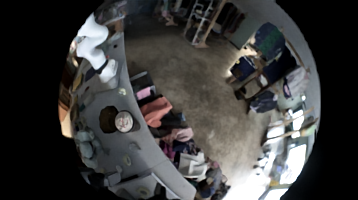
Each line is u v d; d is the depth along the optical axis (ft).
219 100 5.594
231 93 6.294
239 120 5.489
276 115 8.766
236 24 5.348
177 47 6.733
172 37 7.400
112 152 0.839
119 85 1.363
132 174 0.809
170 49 6.347
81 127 0.557
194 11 4.921
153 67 5.094
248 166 4.123
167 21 9.402
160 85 4.734
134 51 5.212
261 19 3.732
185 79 5.433
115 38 1.860
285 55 1.962
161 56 5.708
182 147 2.887
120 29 4.398
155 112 3.122
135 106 1.342
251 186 3.189
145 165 0.989
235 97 6.276
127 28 6.694
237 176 3.613
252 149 4.842
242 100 6.458
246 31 8.853
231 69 5.866
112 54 1.560
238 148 4.558
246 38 9.790
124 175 0.725
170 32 7.907
